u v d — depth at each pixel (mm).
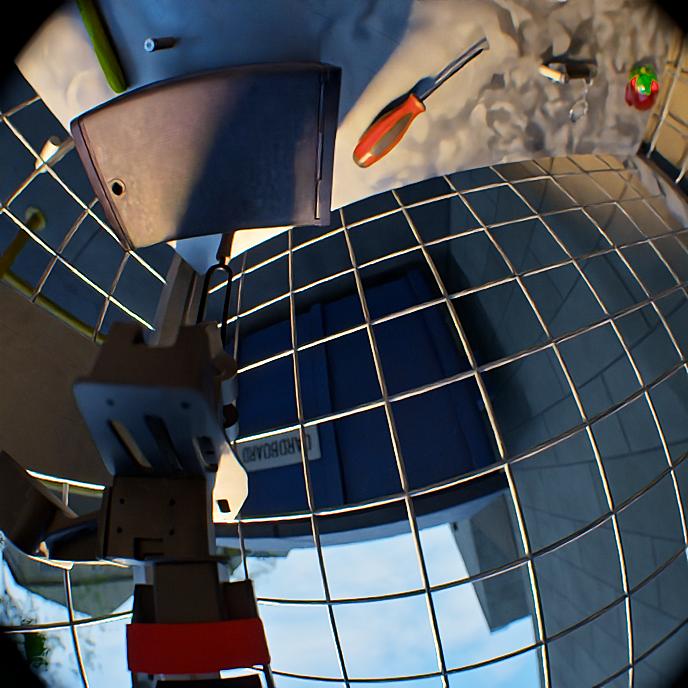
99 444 60
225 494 114
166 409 61
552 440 130
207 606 62
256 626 65
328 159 105
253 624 65
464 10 94
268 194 113
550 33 95
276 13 89
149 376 55
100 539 55
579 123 166
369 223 1183
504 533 1496
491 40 113
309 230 1147
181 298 247
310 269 1359
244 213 118
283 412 1180
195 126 75
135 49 71
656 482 91
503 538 1535
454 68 129
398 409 1037
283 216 126
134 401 54
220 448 82
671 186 149
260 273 1294
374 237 1263
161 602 55
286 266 1301
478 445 848
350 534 953
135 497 74
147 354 59
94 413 51
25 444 66
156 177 86
